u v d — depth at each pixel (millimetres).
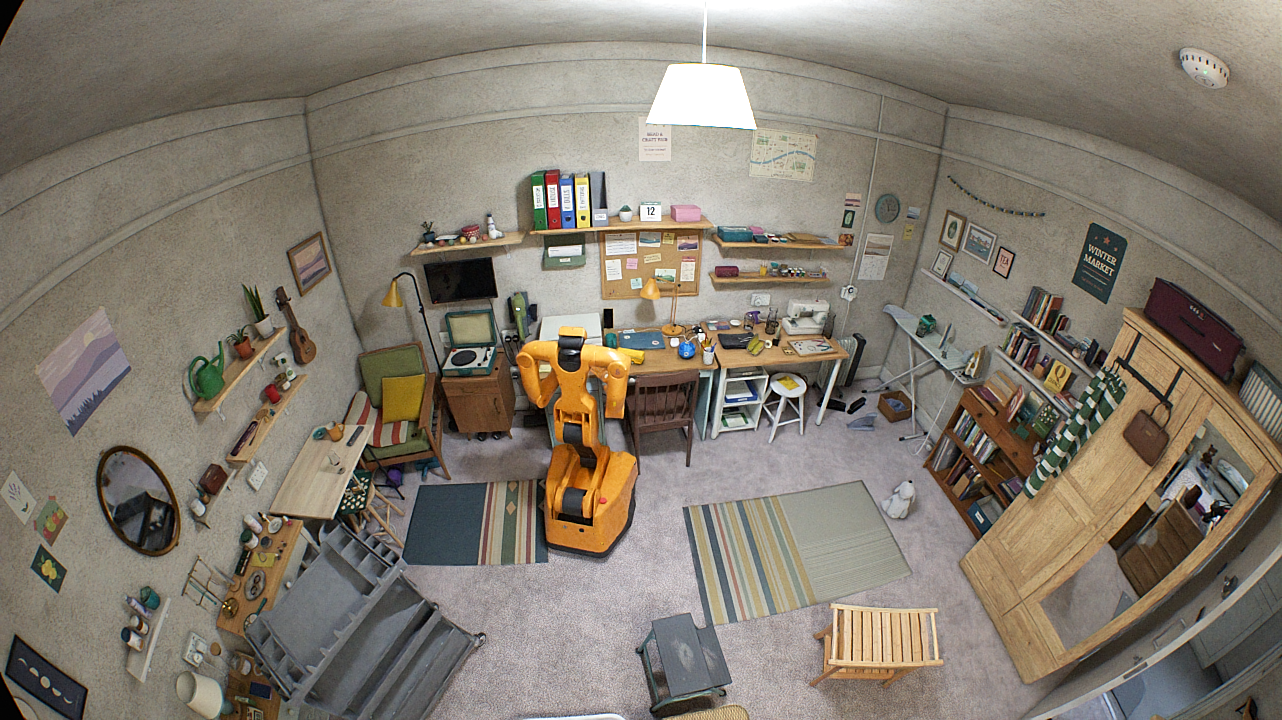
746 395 3069
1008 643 1431
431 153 2133
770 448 3037
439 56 1696
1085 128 1128
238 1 318
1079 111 942
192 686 504
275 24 532
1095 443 1141
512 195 2401
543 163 2322
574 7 1181
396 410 2520
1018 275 2050
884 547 2227
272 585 1101
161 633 493
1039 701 1054
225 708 570
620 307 2990
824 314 2981
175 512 812
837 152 2517
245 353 1351
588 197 2257
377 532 2204
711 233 2766
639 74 2091
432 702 1281
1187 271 769
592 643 1792
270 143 1463
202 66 484
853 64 1865
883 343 3610
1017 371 2132
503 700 1466
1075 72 611
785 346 2868
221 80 676
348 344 2570
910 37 1047
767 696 1529
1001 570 1647
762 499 2626
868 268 3101
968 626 1642
